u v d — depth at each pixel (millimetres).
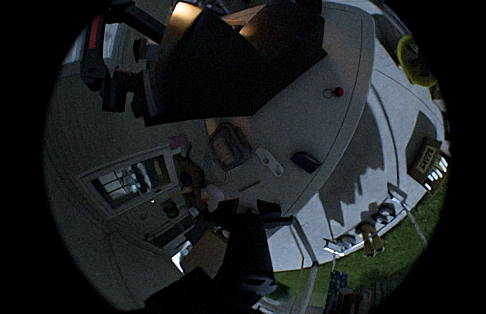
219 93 108
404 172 279
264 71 108
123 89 121
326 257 947
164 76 64
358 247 608
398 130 290
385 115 347
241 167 337
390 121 328
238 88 119
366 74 84
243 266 58
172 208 1652
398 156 320
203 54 52
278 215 158
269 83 144
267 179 292
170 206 1653
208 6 465
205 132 394
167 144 1413
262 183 307
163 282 889
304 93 172
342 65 107
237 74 93
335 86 132
